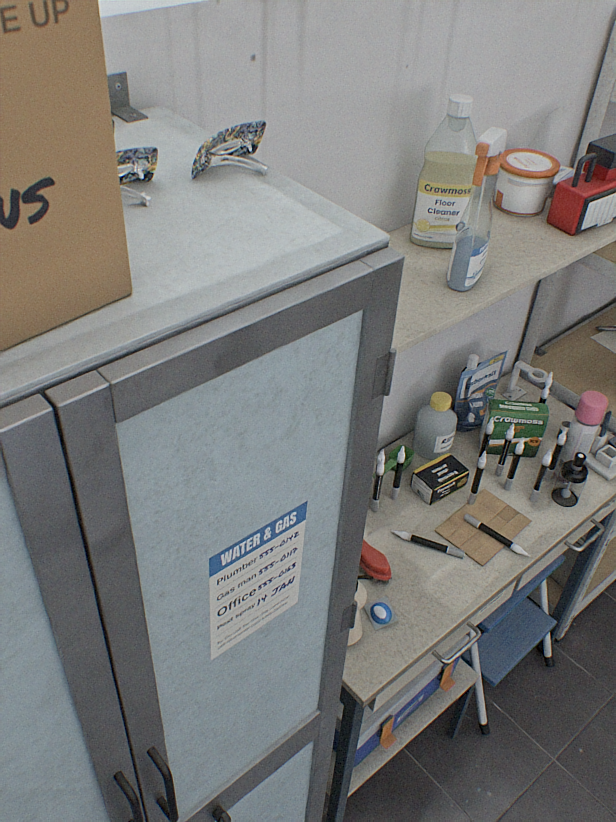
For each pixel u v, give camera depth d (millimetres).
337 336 747
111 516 655
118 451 619
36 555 620
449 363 1858
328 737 1353
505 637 2184
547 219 1470
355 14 1106
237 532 816
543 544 1640
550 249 1404
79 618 701
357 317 752
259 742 1173
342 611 1095
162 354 603
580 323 2264
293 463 816
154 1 928
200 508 749
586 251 1416
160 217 746
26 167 518
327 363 760
